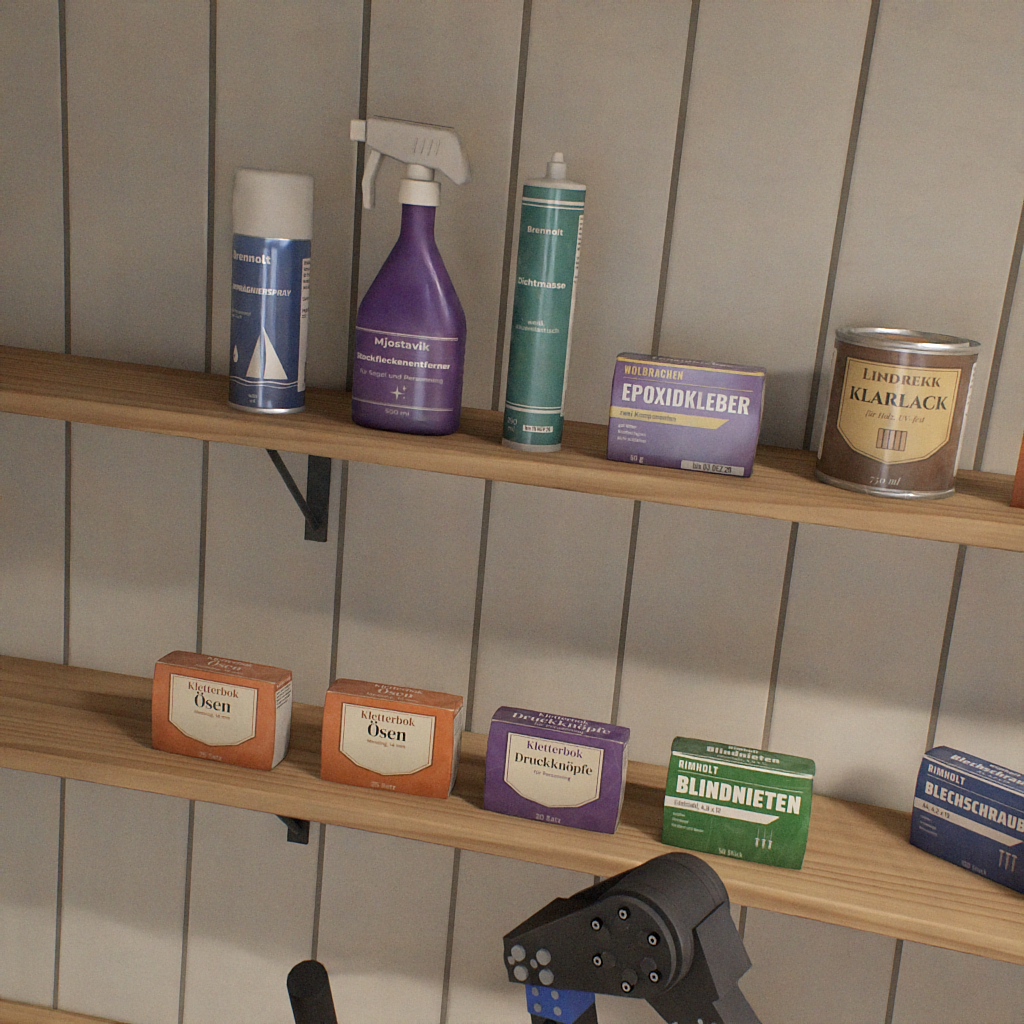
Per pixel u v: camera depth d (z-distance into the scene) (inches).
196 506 54.70
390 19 48.86
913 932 43.75
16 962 61.34
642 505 50.73
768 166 47.15
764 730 51.69
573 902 38.72
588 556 51.63
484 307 50.38
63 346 54.41
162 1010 60.28
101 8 51.03
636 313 49.22
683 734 52.37
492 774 47.33
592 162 48.40
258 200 44.77
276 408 46.52
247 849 57.68
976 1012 52.27
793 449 48.58
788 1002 53.86
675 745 46.35
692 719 52.15
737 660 51.25
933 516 40.77
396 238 50.53
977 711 49.75
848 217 46.98
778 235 47.57
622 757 46.19
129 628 56.56
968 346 42.57
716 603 50.94
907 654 49.84
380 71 49.33
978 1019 52.32
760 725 51.62
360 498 53.12
